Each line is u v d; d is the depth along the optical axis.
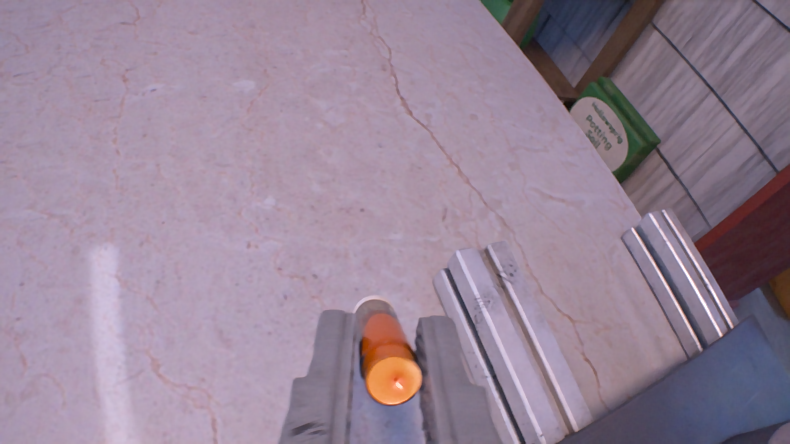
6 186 0.228
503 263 0.269
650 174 1.420
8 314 0.190
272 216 0.285
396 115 0.382
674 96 1.290
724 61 1.102
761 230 0.680
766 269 0.909
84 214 0.240
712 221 1.210
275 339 0.240
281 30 0.406
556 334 0.302
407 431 0.233
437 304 0.286
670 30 1.252
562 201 0.388
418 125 0.383
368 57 0.421
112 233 0.240
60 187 0.243
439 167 0.361
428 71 0.439
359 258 0.288
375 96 0.388
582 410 0.226
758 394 0.268
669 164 1.338
